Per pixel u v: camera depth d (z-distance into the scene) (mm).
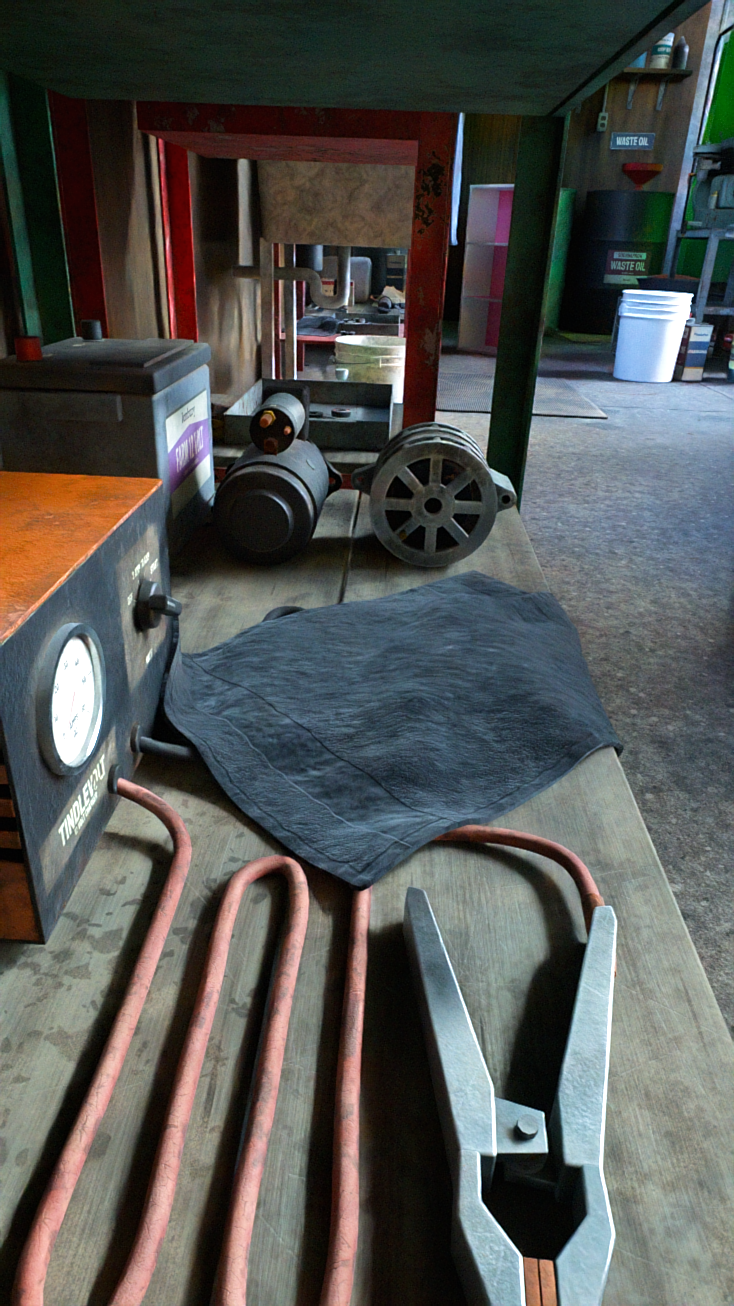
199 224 2023
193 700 616
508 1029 376
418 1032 373
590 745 567
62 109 1104
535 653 670
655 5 486
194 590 822
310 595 822
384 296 4001
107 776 476
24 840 369
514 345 1086
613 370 4051
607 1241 273
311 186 2014
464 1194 285
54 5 541
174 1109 326
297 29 577
